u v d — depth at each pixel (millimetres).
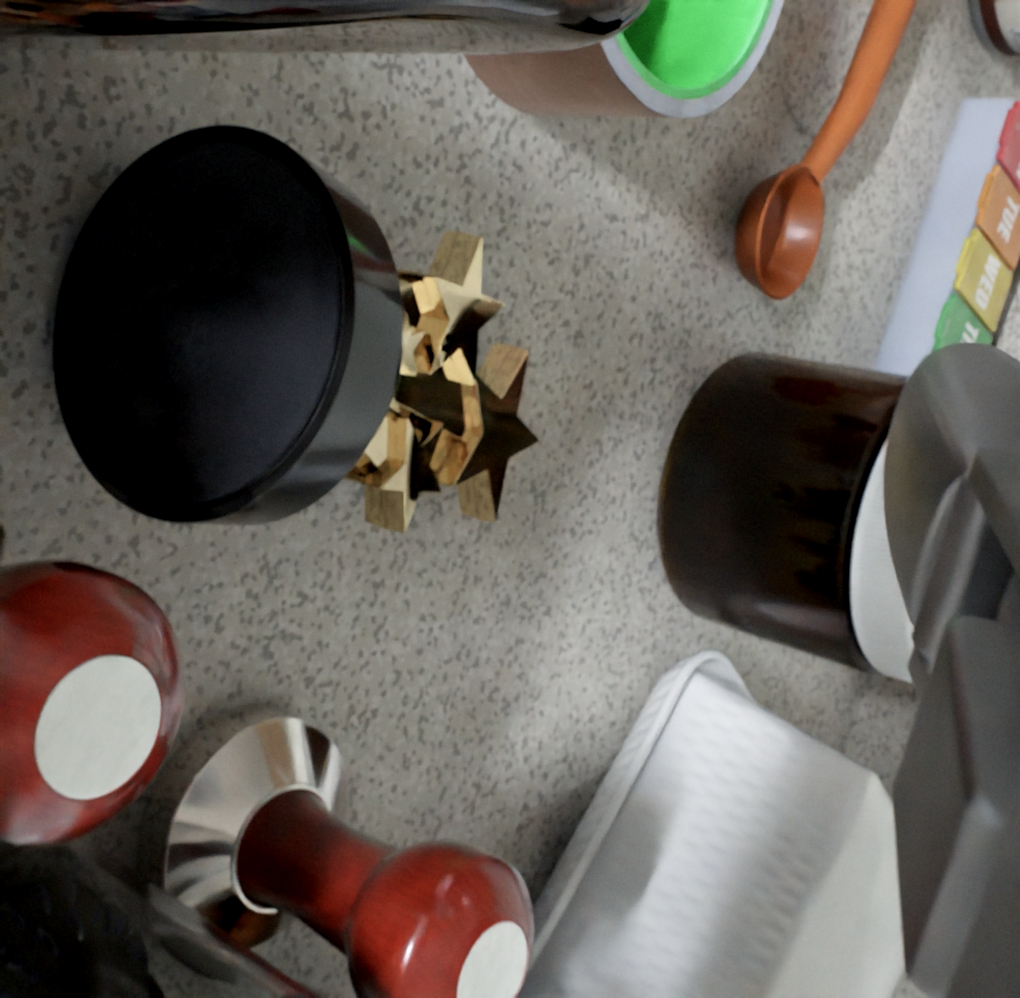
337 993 408
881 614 427
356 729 394
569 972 442
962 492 138
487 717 435
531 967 438
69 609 218
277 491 273
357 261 269
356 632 388
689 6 405
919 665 147
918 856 117
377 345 274
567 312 427
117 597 225
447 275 356
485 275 399
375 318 273
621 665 481
